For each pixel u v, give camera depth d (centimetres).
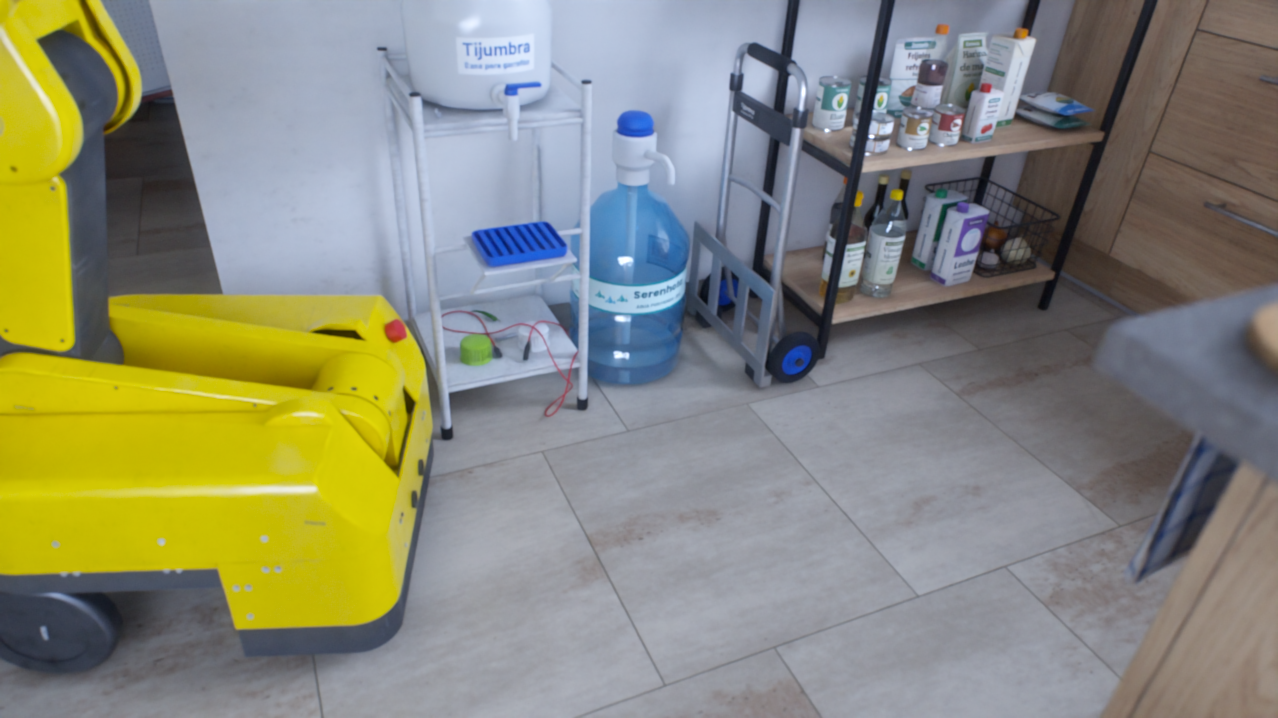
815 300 212.6
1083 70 231.4
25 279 114.8
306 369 139.1
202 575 119.2
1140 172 222.2
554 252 153.7
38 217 110.4
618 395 196.0
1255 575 64.0
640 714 128.5
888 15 168.8
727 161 200.1
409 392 148.4
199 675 130.8
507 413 188.4
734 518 164.3
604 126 194.6
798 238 234.9
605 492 168.7
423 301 199.2
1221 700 68.4
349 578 121.3
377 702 128.3
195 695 128.0
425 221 153.1
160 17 150.5
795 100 211.5
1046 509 170.6
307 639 127.6
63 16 105.6
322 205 178.4
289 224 177.7
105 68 110.8
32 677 129.5
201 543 115.6
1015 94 206.3
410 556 142.4
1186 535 86.4
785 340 196.2
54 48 104.4
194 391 121.8
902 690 134.2
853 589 150.8
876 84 176.2
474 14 141.9
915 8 211.6
